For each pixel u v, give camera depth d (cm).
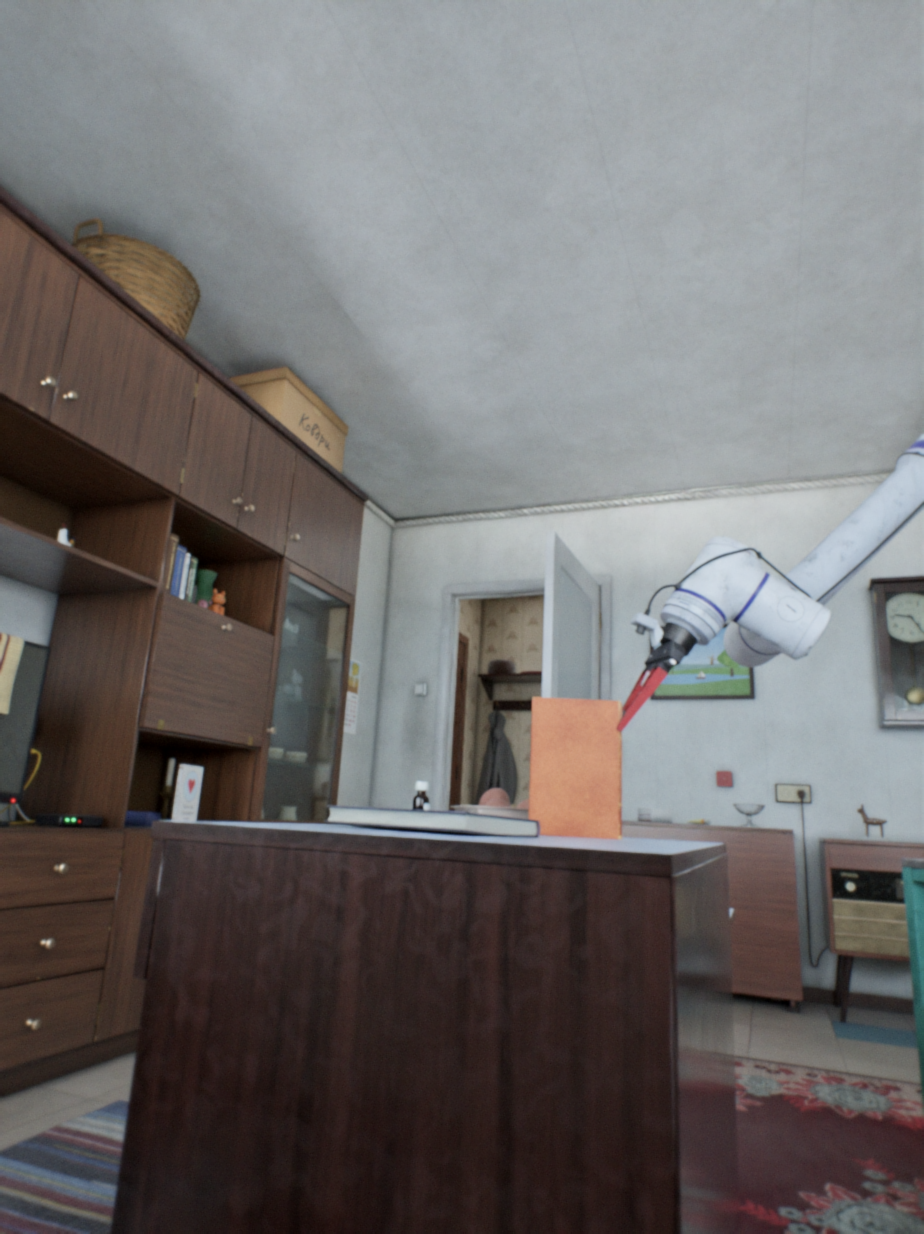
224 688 264.6
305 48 191.1
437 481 433.4
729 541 128.6
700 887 85.7
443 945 69.4
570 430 369.4
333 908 74.1
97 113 212.3
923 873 145.1
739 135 208.5
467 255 258.3
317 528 325.2
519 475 420.4
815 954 352.6
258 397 317.2
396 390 342.8
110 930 215.1
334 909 74.1
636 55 188.4
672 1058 60.8
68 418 208.8
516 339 301.9
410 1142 66.1
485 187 230.2
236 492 275.3
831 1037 287.5
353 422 372.9
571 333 296.4
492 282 270.6
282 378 315.1
